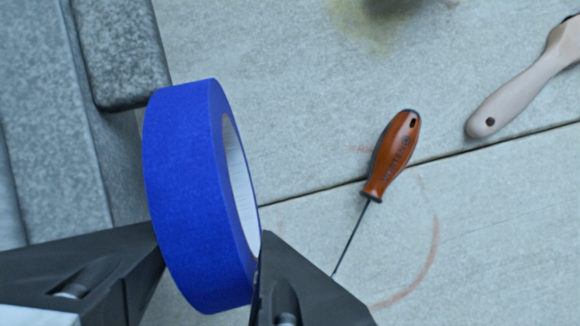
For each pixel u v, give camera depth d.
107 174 0.128
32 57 0.117
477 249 0.207
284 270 0.082
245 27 0.204
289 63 0.205
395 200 0.205
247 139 0.200
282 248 0.099
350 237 0.186
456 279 0.205
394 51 0.210
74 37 0.130
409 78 0.210
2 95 0.116
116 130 0.146
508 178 0.211
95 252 0.070
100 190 0.117
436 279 0.204
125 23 0.130
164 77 0.133
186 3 0.202
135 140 0.164
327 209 0.201
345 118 0.205
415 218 0.205
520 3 0.219
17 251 0.064
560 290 0.209
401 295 0.202
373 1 0.211
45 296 0.052
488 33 0.216
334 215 0.201
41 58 0.117
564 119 0.216
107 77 0.129
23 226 0.111
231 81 0.201
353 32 0.209
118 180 0.136
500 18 0.217
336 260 0.200
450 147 0.209
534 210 0.211
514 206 0.210
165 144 0.085
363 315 0.067
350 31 0.209
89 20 0.129
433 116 0.210
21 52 0.117
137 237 0.084
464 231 0.207
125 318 0.071
